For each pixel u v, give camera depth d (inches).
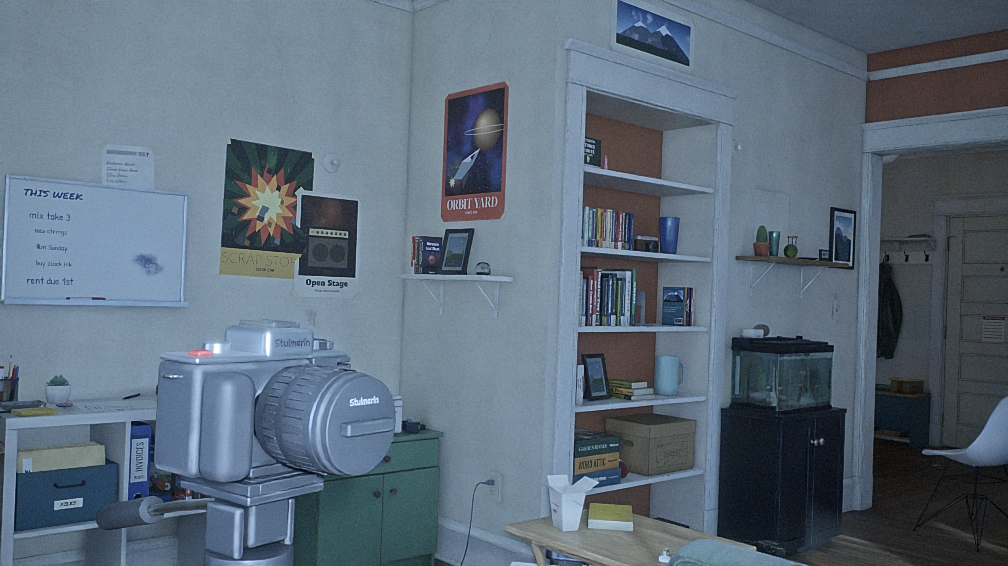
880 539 184.81
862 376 210.33
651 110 162.07
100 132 134.54
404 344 171.34
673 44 162.80
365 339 166.86
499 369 150.68
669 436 166.74
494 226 152.83
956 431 306.53
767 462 165.42
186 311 143.90
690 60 166.31
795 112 191.58
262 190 152.32
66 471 118.43
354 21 163.97
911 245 319.85
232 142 148.55
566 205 143.80
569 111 143.86
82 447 123.87
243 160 149.91
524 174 147.61
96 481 121.07
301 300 157.75
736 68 176.47
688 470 170.05
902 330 321.27
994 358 298.66
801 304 194.72
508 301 149.54
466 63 159.97
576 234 145.49
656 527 87.70
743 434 169.41
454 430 159.14
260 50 151.65
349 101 163.58
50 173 129.99
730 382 177.10
